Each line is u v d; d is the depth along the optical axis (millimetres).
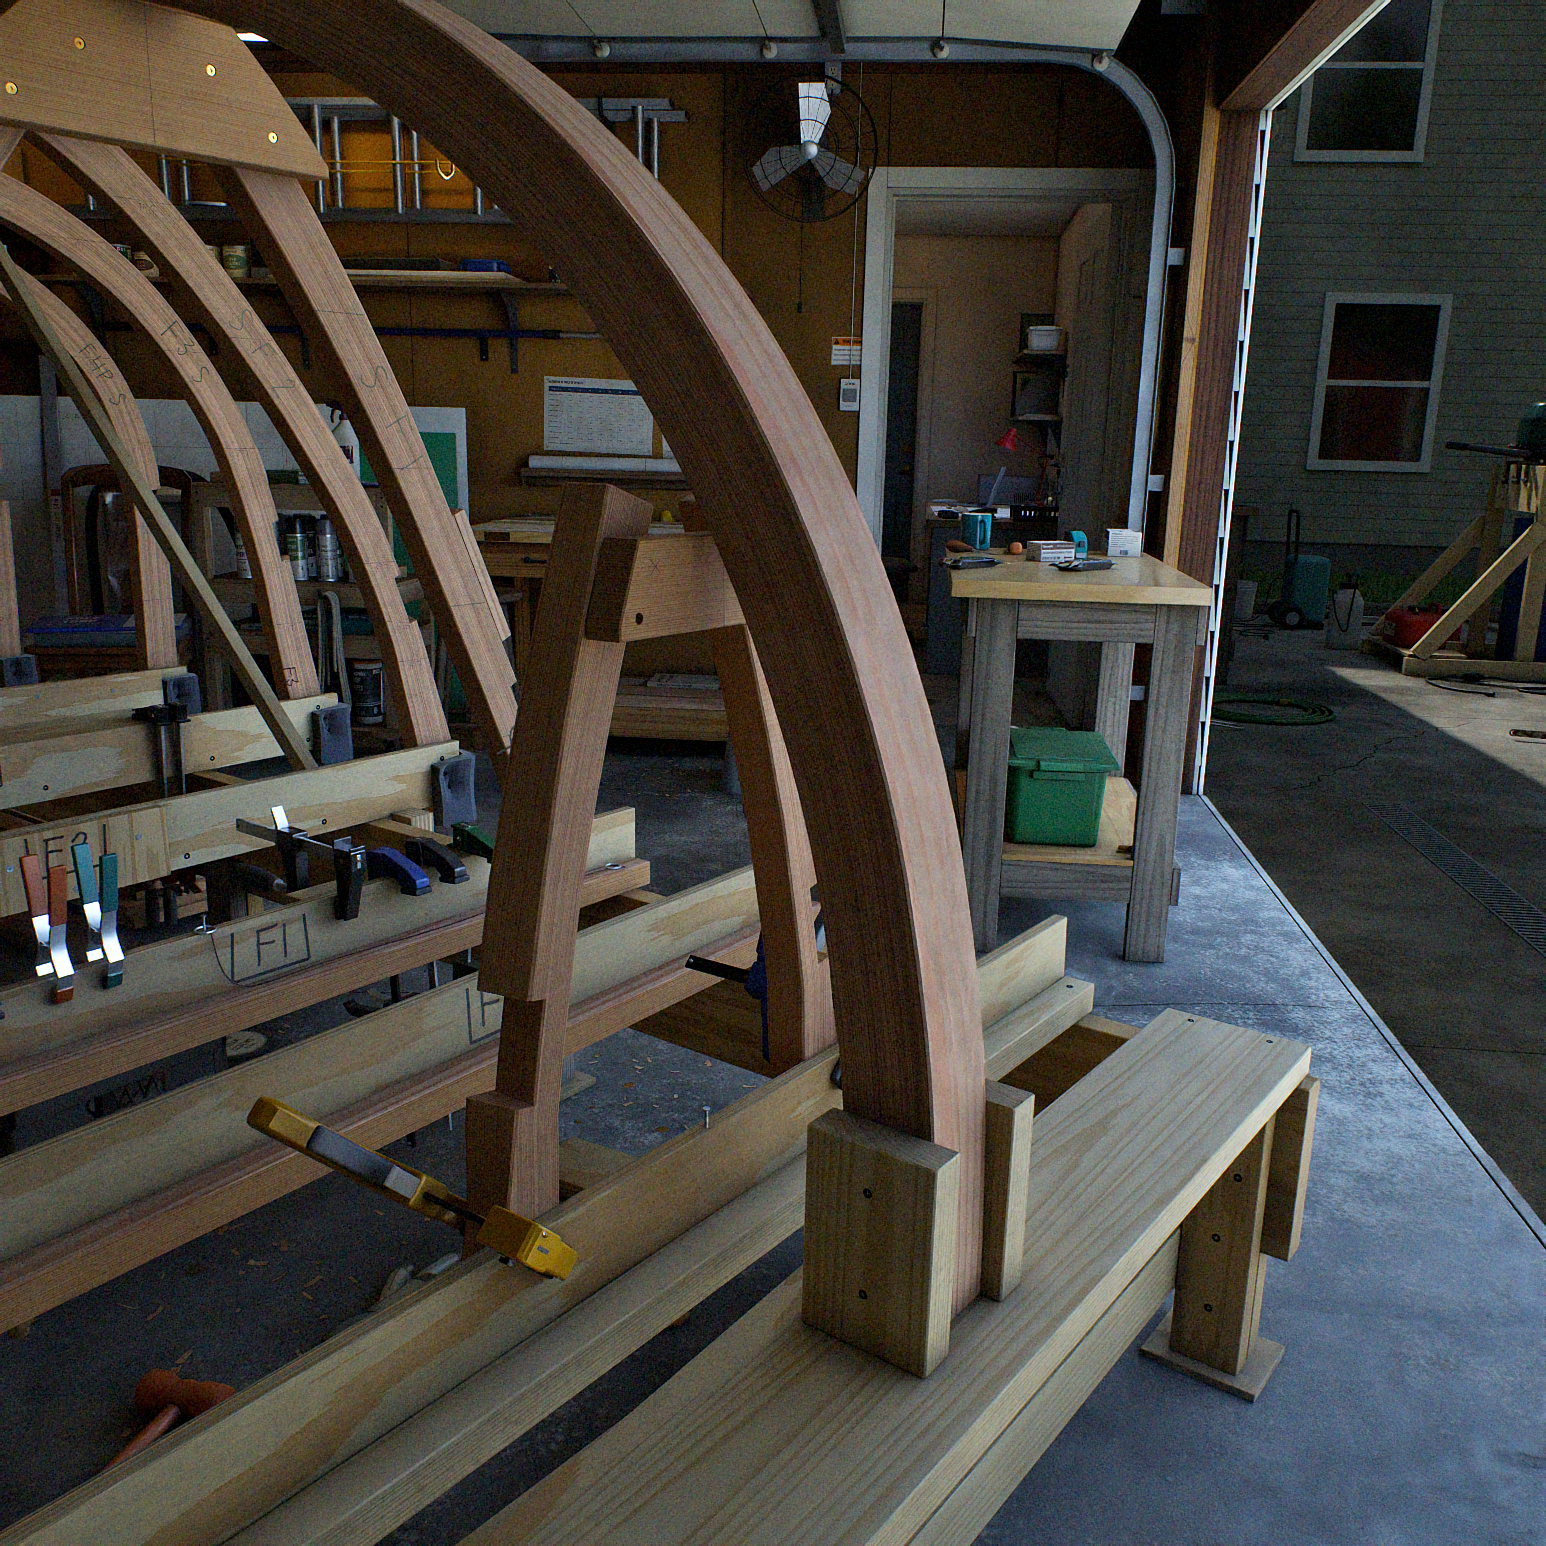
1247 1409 1731
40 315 3015
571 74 5166
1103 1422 1701
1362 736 5746
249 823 2019
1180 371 4408
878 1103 1119
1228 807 4577
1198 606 2999
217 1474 907
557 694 1102
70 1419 1663
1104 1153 1448
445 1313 1054
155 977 1715
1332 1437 1686
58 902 1580
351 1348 984
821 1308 1144
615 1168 2108
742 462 1082
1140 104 4315
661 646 5655
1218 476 4473
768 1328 1772
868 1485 983
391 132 5167
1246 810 4546
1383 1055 2745
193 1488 894
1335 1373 1802
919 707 1112
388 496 1940
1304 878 3850
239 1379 1739
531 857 1105
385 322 5452
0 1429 1643
